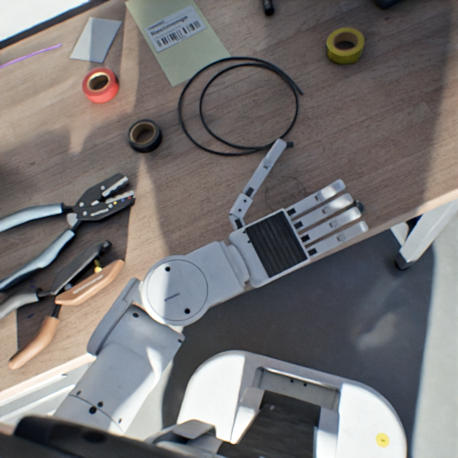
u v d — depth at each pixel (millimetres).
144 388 488
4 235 703
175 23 806
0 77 832
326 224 566
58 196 713
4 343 636
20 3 828
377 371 1345
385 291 1427
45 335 609
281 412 800
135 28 820
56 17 878
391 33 719
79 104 776
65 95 789
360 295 1436
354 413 975
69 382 797
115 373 478
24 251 686
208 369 1061
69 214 684
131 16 833
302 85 712
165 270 511
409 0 737
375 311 1410
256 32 768
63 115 773
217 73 745
